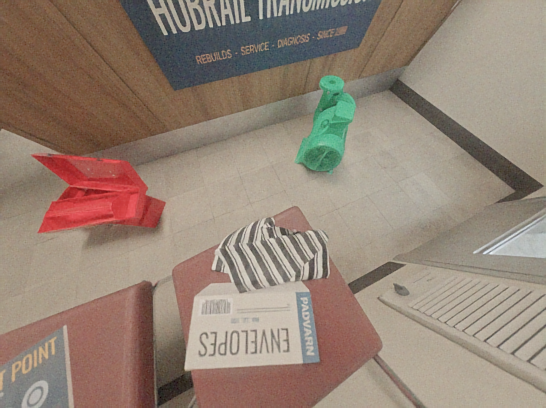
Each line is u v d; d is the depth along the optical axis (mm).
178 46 560
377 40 880
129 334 276
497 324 289
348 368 255
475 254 541
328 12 650
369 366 338
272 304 233
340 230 825
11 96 516
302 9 606
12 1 376
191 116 846
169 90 688
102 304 293
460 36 909
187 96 742
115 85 597
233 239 345
